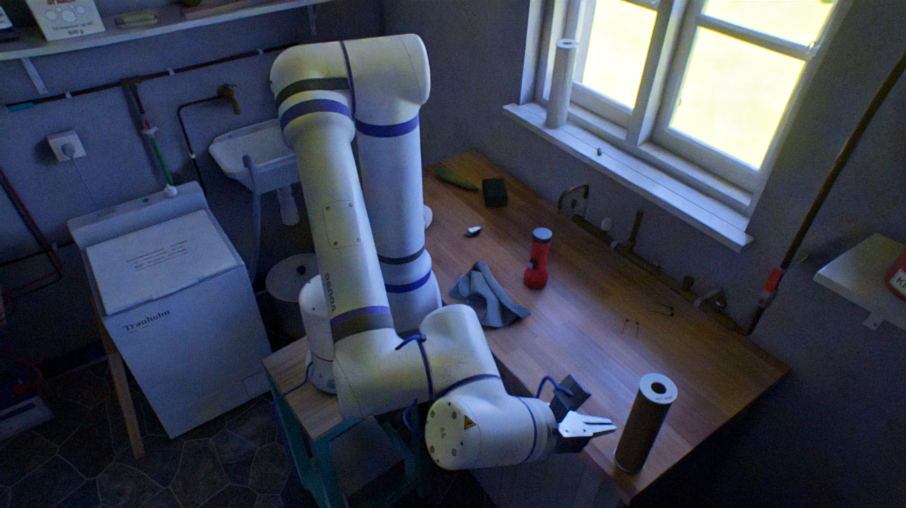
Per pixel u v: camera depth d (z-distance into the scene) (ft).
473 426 2.522
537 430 2.765
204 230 6.580
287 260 8.414
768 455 4.980
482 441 2.536
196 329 6.354
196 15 5.874
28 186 6.432
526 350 4.585
